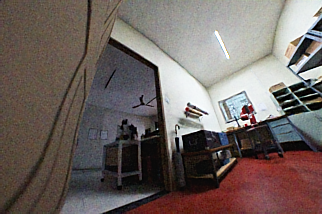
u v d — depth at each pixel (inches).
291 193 24.01
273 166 44.63
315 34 49.92
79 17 8.79
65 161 15.68
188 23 78.41
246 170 49.80
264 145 65.36
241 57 116.09
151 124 267.30
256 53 110.41
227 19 75.56
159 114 60.17
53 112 8.82
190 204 27.56
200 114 92.16
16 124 4.98
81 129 151.07
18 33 4.23
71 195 38.28
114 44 55.91
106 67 110.64
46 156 8.42
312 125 69.19
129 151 80.26
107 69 113.53
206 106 129.36
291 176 32.17
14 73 4.35
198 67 128.32
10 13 4.00
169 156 49.11
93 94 153.14
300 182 28.50
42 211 10.92
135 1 60.29
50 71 6.79
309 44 54.93
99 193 41.02
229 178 44.35
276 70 102.90
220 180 44.59
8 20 3.96
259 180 33.48
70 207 29.17
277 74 101.53
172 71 95.40
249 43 97.60
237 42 96.64
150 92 168.94
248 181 35.14
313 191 24.94
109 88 145.81
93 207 28.42
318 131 67.14
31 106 5.63
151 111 240.62
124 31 65.38
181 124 68.97
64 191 16.97
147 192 42.35
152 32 83.05
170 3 63.87
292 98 84.69
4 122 4.49
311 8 59.08
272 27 82.32
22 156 5.90
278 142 73.71
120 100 180.34
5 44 3.95
